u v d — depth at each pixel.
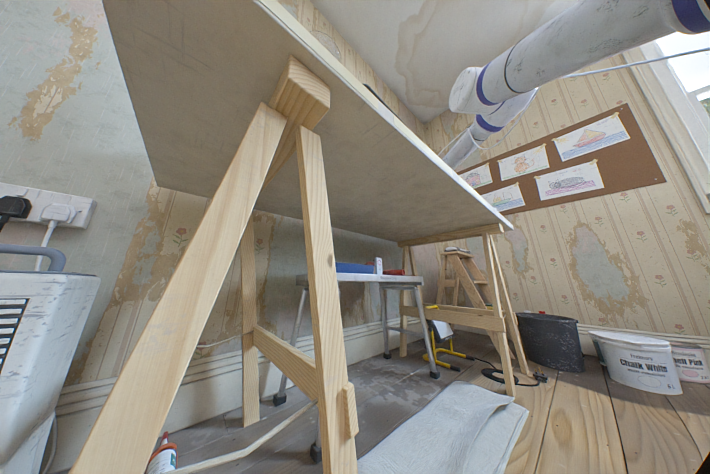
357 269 0.812
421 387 0.816
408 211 0.857
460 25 1.599
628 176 1.244
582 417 0.654
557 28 0.408
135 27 0.248
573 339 1.019
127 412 0.156
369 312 1.209
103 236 0.577
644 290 1.131
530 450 0.523
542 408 0.699
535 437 0.567
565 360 1.006
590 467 0.473
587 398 0.764
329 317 0.290
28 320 0.309
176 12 0.234
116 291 0.572
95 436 0.144
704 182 1.039
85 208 0.546
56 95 0.576
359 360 1.057
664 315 1.070
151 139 0.439
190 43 0.263
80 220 0.536
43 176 0.532
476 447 0.515
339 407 0.272
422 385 0.832
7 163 0.499
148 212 0.648
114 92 0.658
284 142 0.376
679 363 0.902
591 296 1.271
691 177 1.068
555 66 0.437
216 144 0.450
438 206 0.799
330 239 0.322
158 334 0.174
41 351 0.318
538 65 0.459
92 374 0.519
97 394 0.508
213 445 0.534
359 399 0.730
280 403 0.699
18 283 0.309
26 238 0.496
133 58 0.282
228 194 0.234
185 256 0.196
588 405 0.720
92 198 0.579
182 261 0.194
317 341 0.278
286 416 0.641
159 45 0.267
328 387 0.267
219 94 0.332
